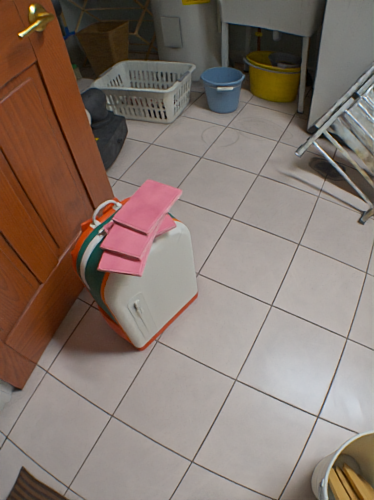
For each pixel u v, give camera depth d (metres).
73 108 0.903
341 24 1.120
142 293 0.951
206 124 1.840
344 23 1.110
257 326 1.219
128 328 1.017
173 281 1.046
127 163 1.711
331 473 0.826
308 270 1.318
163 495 0.948
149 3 2.101
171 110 1.773
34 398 1.130
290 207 1.485
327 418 1.031
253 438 1.024
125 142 1.809
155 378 1.150
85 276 0.896
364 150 1.301
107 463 1.008
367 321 1.189
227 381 1.128
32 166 0.859
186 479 0.972
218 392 1.111
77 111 0.925
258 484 0.946
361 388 1.068
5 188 0.794
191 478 0.973
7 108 0.688
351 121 1.247
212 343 1.199
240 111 1.895
